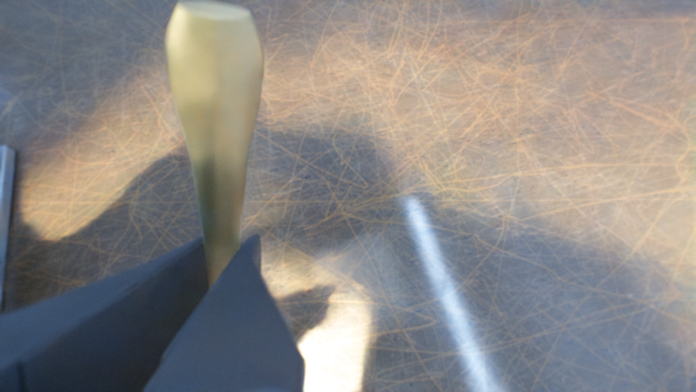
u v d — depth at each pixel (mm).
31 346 55
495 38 375
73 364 61
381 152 321
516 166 314
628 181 307
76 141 328
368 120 335
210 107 74
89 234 292
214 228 96
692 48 368
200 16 63
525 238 288
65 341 60
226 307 68
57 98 348
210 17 64
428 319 263
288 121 335
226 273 85
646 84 349
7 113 342
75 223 296
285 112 339
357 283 274
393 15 390
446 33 379
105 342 69
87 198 305
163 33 382
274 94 348
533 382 246
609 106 339
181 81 70
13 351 54
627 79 352
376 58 366
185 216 298
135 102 346
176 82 71
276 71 360
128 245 288
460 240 287
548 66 360
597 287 272
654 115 335
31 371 53
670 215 294
